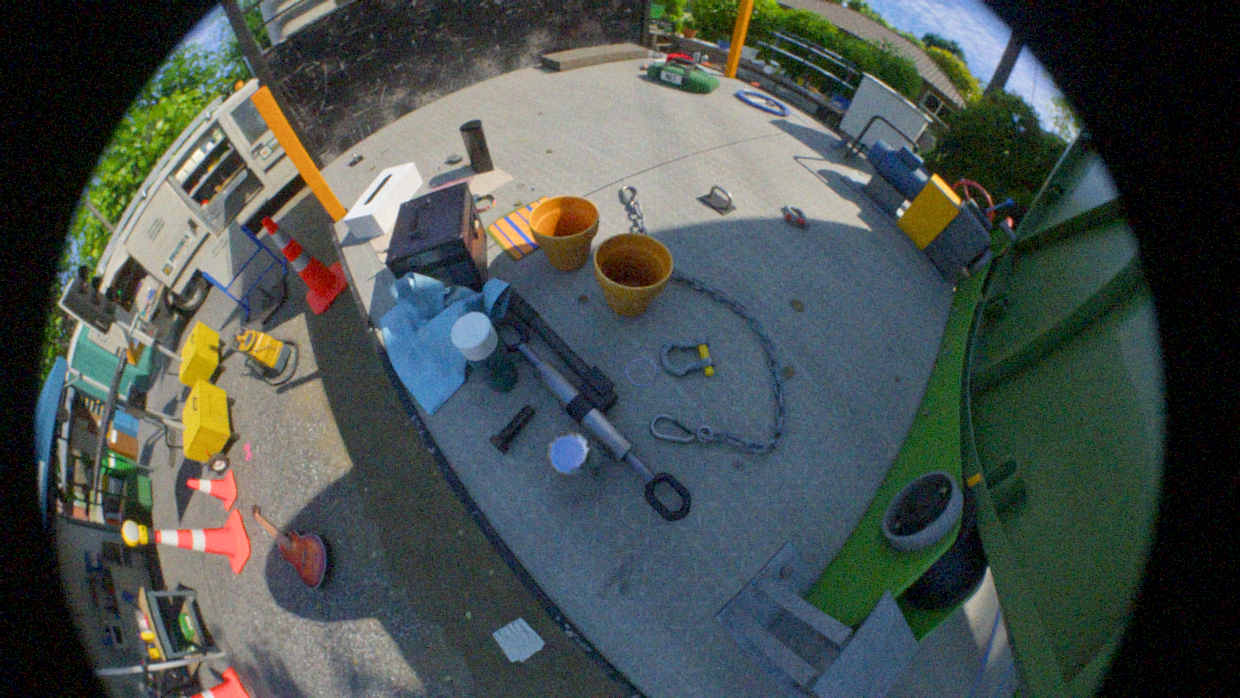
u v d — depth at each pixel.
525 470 0.564
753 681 0.456
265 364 1.531
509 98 0.989
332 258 1.961
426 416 0.588
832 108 1.602
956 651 0.405
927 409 0.537
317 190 0.621
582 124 0.880
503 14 0.736
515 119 0.908
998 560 0.173
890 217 0.809
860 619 0.322
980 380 0.448
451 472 0.550
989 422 0.381
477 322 0.431
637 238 0.557
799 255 0.713
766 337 0.619
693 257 0.692
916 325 0.676
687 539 0.534
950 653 0.408
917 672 0.411
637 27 1.127
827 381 0.615
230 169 1.348
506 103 0.969
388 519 1.452
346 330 1.747
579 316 0.644
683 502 0.527
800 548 0.525
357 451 1.544
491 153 0.829
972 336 0.527
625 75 1.083
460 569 1.403
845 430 0.586
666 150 0.829
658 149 0.830
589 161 0.801
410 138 0.917
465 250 0.519
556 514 0.545
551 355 0.621
